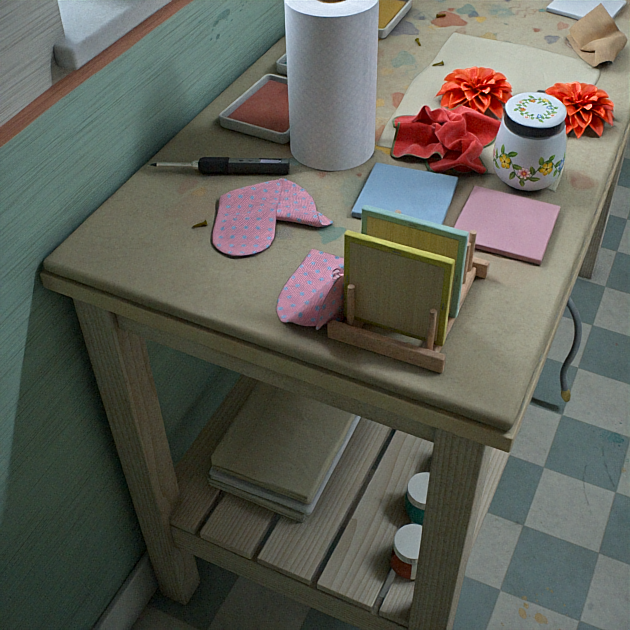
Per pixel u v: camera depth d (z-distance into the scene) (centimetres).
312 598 142.0
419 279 88.5
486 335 96.8
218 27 132.0
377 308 94.0
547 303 100.4
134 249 109.0
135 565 161.2
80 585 143.5
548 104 110.6
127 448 134.0
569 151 123.3
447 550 111.7
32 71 97.2
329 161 119.4
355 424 156.8
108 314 111.8
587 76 139.1
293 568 140.4
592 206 113.9
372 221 92.6
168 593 167.2
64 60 99.6
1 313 104.9
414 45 147.6
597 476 187.6
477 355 94.7
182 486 152.5
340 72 109.9
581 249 110.5
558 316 101.7
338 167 120.1
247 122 127.7
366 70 111.7
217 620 165.3
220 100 135.3
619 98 134.1
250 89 133.8
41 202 105.8
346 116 114.7
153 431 133.2
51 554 132.0
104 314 112.1
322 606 142.3
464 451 96.8
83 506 137.0
